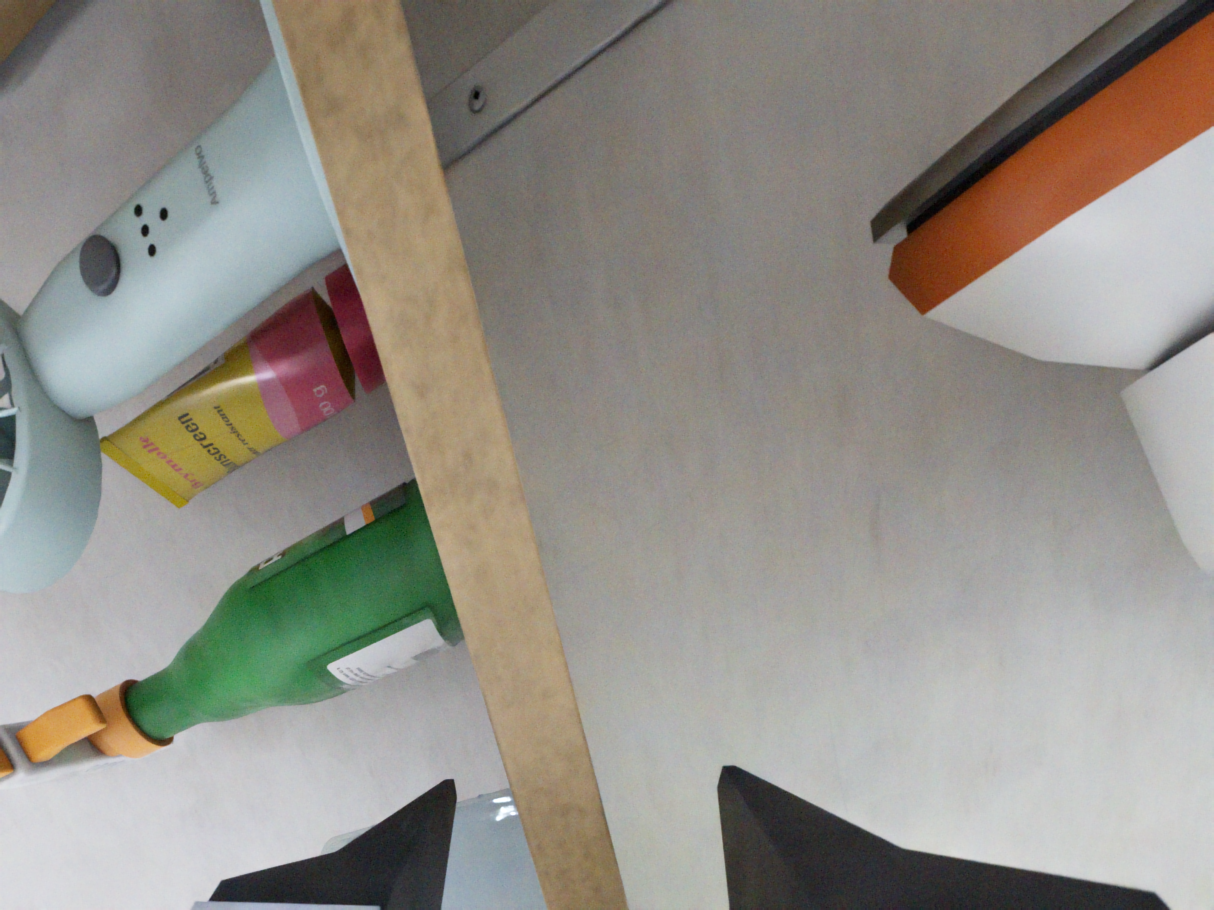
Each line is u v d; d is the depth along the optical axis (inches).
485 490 3.86
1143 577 8.78
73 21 9.00
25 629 13.32
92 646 13.11
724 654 10.41
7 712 14.33
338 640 7.46
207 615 12.24
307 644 7.51
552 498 10.06
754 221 8.22
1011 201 4.79
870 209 7.94
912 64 7.38
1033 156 4.64
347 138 3.33
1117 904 2.55
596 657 10.89
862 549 9.39
